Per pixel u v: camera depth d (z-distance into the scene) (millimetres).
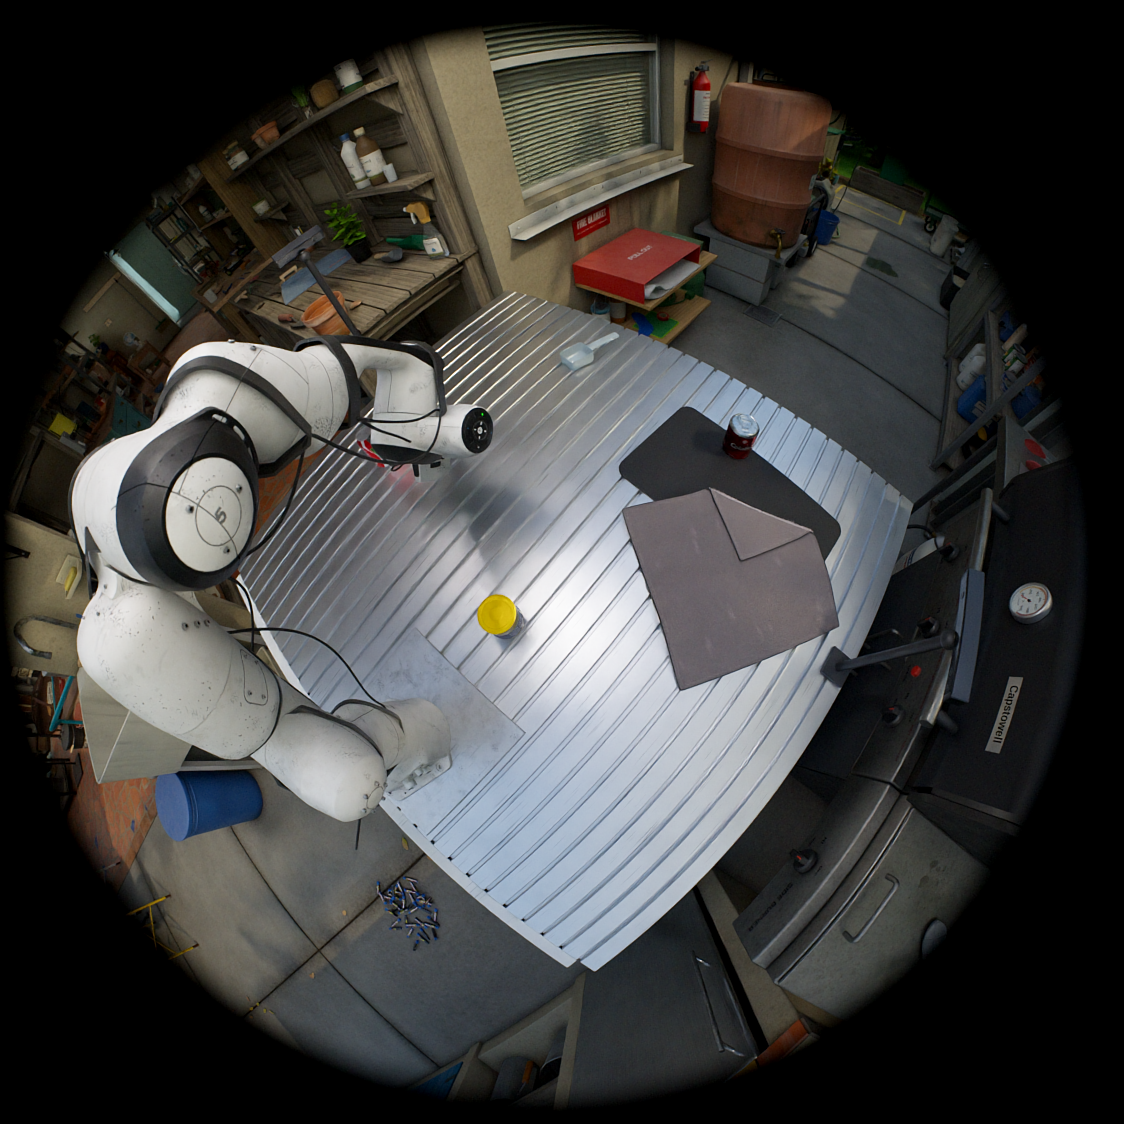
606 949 500
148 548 135
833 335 1725
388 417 488
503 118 643
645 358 917
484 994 961
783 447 773
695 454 797
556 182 1005
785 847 1019
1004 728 258
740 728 622
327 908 1162
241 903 1185
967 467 700
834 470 746
